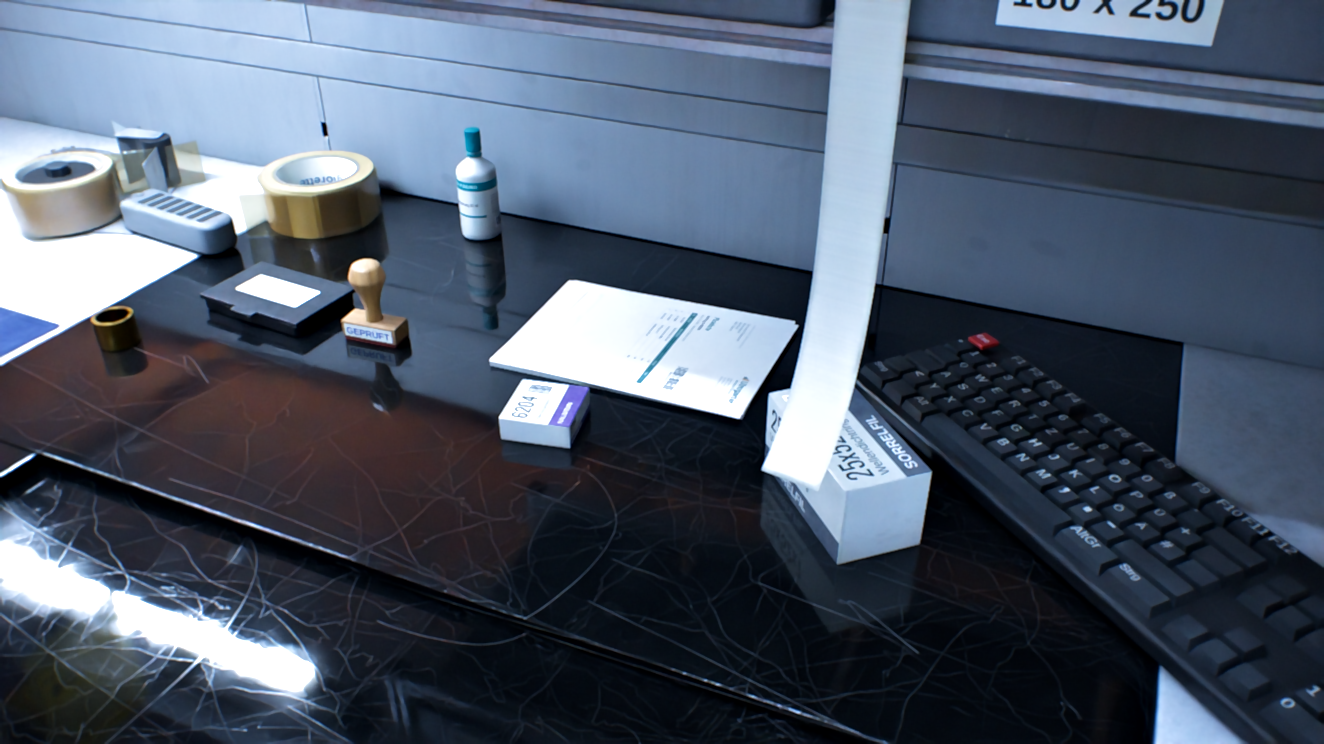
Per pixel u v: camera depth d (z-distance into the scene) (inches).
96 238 41.53
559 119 40.16
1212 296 33.46
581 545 26.48
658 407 31.60
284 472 29.01
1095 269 34.57
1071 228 34.24
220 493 28.25
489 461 29.39
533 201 42.53
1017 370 31.64
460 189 40.33
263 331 35.45
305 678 23.53
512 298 37.34
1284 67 17.73
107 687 23.33
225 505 27.83
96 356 34.14
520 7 23.37
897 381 31.01
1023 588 25.16
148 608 25.35
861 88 19.67
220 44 45.28
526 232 41.92
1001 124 33.54
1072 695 22.47
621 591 25.12
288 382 32.81
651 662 23.29
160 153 44.67
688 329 35.11
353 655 24.09
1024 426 29.22
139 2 46.00
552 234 41.76
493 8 23.94
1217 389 32.29
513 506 27.76
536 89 39.93
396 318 34.72
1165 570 24.28
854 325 21.88
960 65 20.37
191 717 22.64
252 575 26.29
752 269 39.16
